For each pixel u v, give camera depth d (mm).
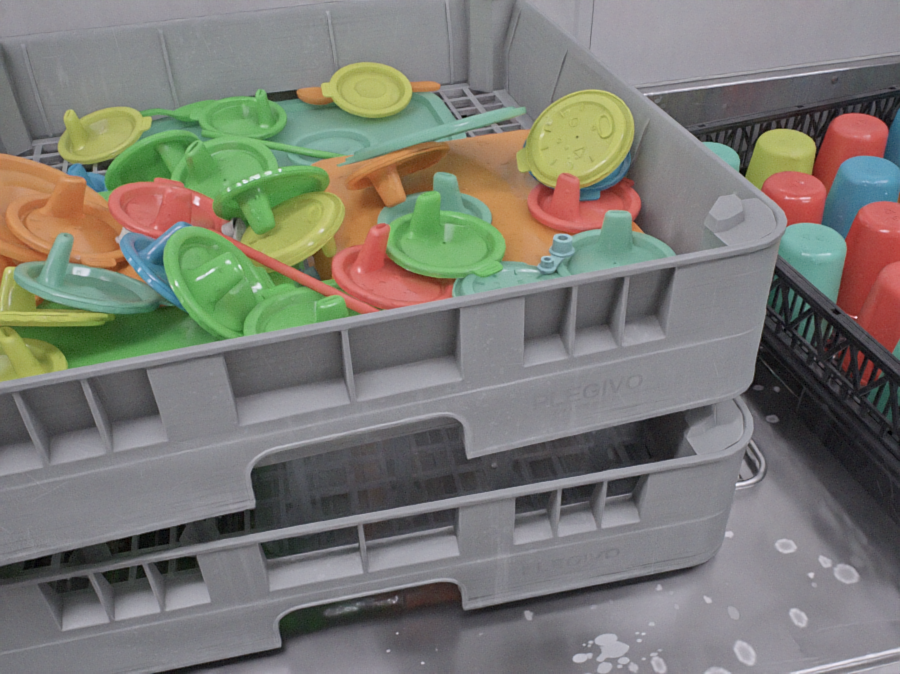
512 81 827
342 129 757
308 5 805
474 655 559
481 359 450
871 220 756
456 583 547
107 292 491
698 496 546
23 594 474
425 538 536
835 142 892
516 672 550
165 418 417
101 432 411
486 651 561
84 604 506
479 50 839
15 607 479
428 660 557
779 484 662
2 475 410
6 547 434
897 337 697
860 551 615
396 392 448
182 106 811
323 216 536
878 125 886
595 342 472
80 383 400
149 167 651
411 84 835
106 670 529
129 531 449
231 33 795
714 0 915
